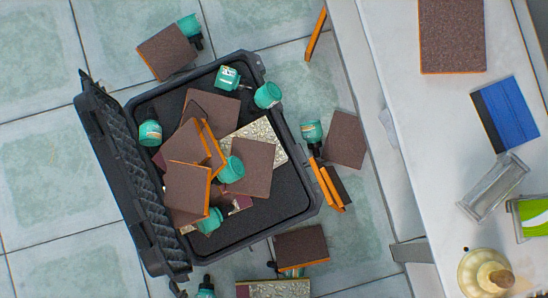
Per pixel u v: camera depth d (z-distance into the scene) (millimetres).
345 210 2124
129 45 2231
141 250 1707
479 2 1406
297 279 2102
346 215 2184
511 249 1378
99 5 2242
